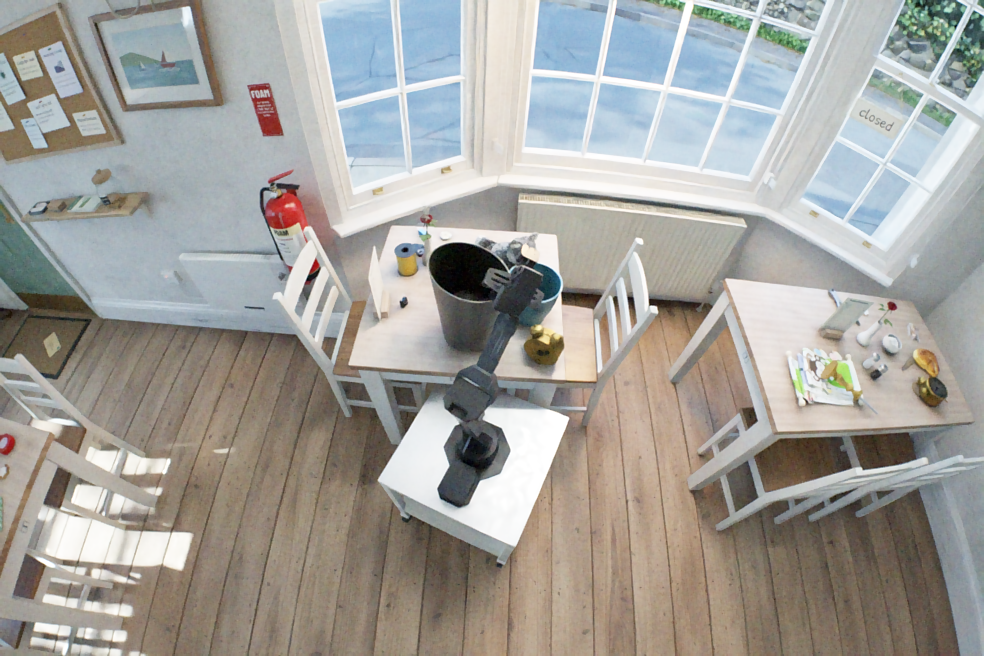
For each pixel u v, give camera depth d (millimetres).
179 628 1310
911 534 1608
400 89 1418
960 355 1616
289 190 1504
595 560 1630
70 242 1725
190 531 1569
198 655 1252
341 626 1414
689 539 1680
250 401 2001
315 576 1526
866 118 1358
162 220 1624
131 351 2127
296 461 1831
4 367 1101
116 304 2133
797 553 1616
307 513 1688
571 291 2542
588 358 1720
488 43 1409
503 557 1427
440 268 1278
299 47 1086
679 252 2109
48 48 917
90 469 1242
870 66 1235
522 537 1686
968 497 1432
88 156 1318
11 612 757
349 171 1557
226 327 2257
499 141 1778
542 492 1812
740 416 1600
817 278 1974
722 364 2272
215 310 2135
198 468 1756
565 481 1846
